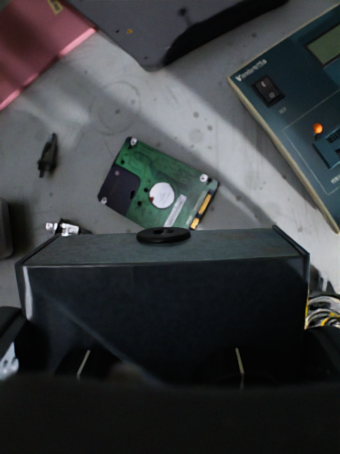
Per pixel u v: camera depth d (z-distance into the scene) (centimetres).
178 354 8.0
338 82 25.0
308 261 7.5
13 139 41.0
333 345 7.7
